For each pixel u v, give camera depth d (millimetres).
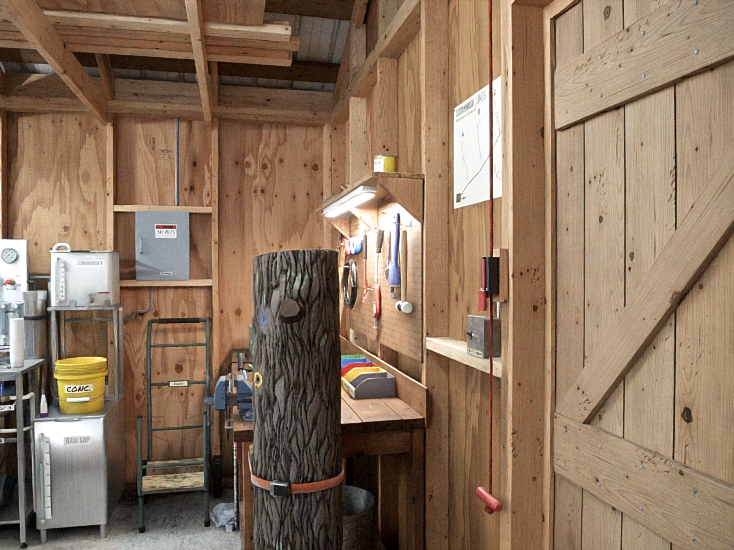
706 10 875
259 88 3649
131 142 3502
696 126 923
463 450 1845
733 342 856
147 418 3306
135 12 2225
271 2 3063
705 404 909
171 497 3420
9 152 3335
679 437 963
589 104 1174
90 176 3447
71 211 3424
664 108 993
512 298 1339
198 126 3598
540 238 1355
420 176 1931
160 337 3558
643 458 1022
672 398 979
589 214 1209
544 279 1357
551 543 1339
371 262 2645
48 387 3403
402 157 2481
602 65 1130
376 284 2557
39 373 3147
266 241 3710
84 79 2854
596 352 1158
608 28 1138
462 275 1848
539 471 1362
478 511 1732
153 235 3431
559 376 1324
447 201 1957
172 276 3460
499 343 1506
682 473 931
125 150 3494
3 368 2822
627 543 1089
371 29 3007
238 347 3675
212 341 3635
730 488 840
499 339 1506
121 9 2196
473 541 1767
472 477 1776
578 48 1239
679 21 930
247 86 3657
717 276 886
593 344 1198
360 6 2988
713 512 868
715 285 889
